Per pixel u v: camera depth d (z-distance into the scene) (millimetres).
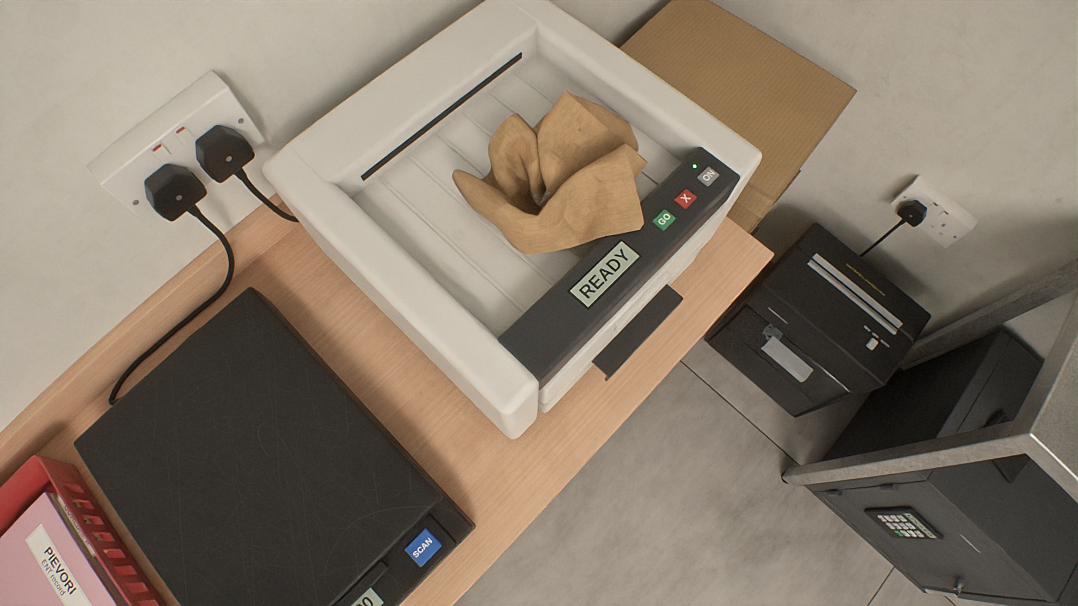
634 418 1550
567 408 663
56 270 519
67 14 377
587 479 1491
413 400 665
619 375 678
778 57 1021
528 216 504
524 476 635
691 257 665
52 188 462
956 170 1003
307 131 562
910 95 972
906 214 1100
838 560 1417
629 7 1050
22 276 491
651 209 535
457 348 482
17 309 508
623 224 520
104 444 578
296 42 566
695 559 1421
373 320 700
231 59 522
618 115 591
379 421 646
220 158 528
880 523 1272
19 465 615
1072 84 738
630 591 1393
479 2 735
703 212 535
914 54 912
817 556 1422
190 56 486
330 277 720
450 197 581
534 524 1449
